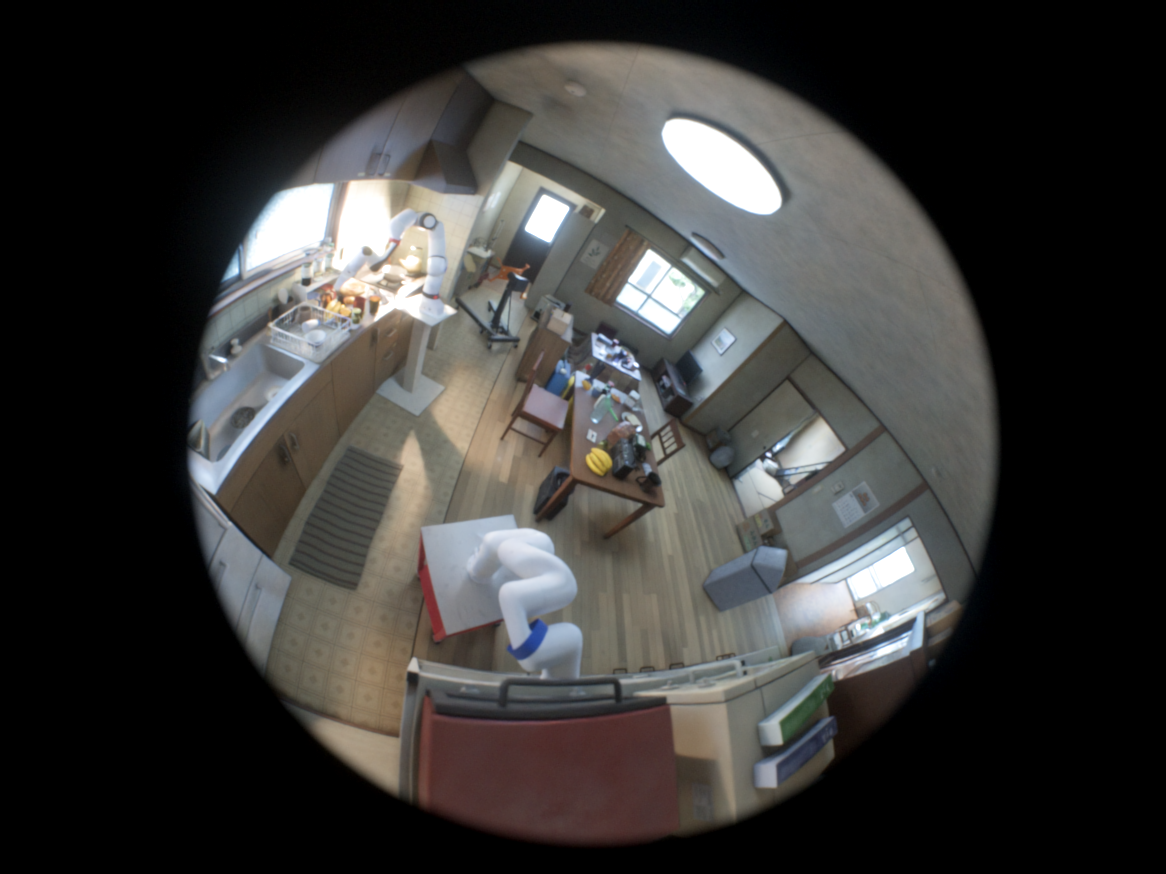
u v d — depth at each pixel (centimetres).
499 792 15.4
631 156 135.1
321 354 98.4
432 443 201.1
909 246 35.1
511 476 224.6
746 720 30.0
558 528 217.4
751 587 221.3
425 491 175.3
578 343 436.8
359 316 131.6
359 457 158.2
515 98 97.5
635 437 221.2
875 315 86.5
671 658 187.1
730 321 435.5
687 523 309.6
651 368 547.3
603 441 193.9
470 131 118.9
